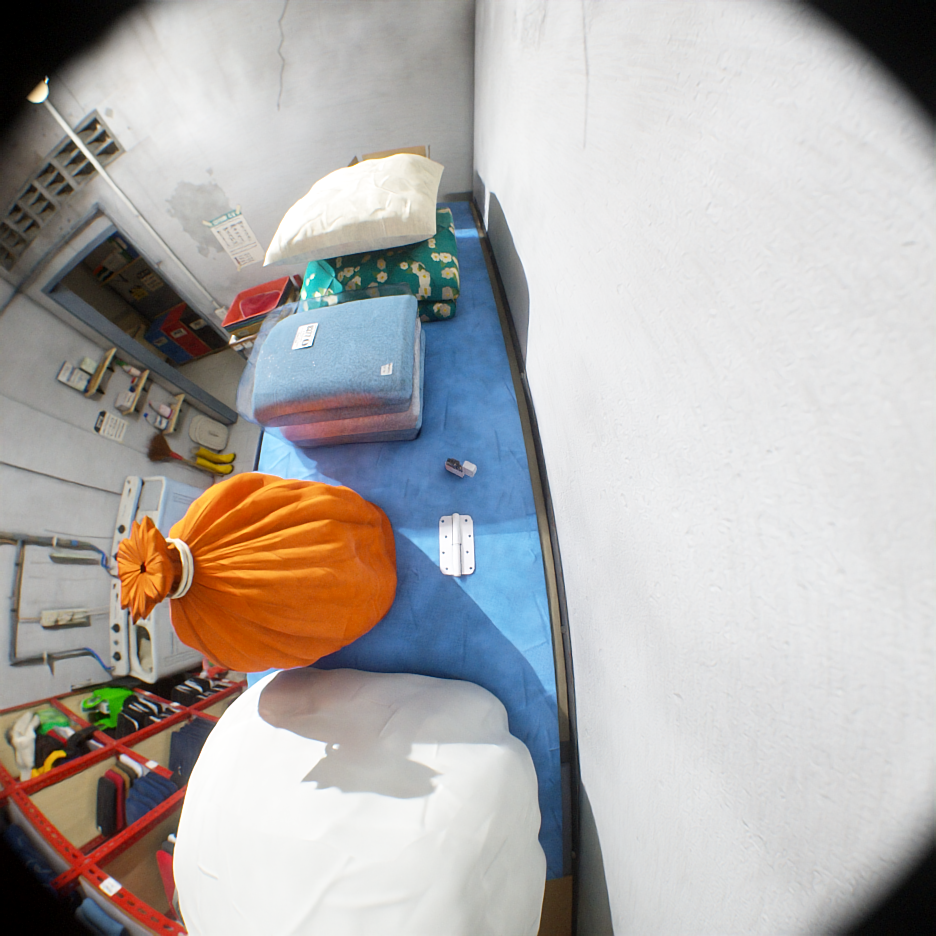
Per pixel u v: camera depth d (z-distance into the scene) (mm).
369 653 417
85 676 723
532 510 487
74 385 858
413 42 312
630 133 113
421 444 528
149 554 141
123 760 428
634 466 227
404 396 388
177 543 170
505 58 224
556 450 431
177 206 587
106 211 408
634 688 218
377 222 363
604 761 255
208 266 924
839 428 62
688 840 95
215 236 797
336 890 85
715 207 87
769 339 87
